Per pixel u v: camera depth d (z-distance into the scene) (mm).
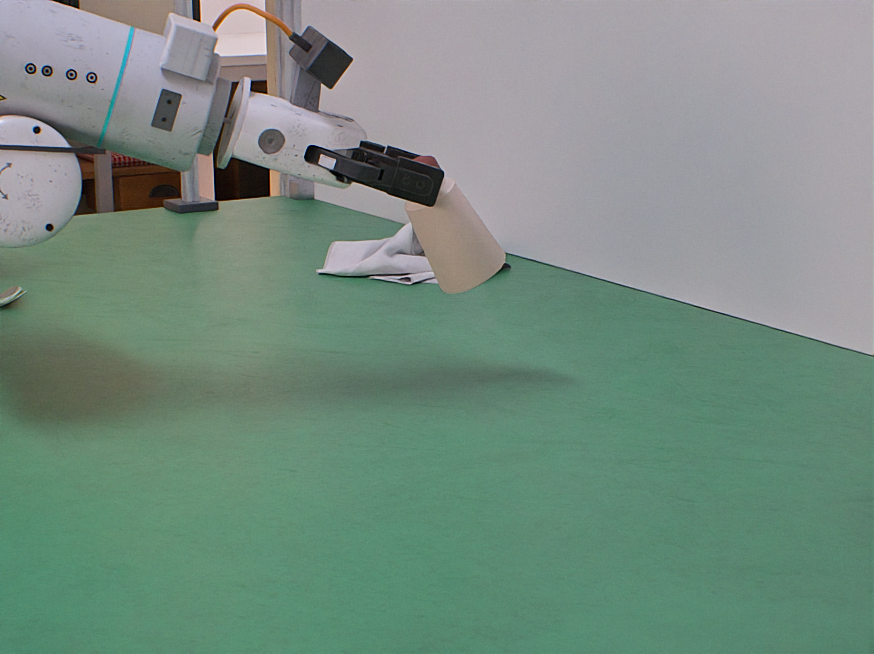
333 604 942
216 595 956
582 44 1797
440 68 2054
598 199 1808
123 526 1069
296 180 2392
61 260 1953
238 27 5244
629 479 1154
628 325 1607
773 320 1591
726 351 1505
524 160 1921
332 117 1308
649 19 1693
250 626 913
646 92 1713
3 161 1218
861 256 1480
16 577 984
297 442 1244
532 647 883
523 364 1465
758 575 979
